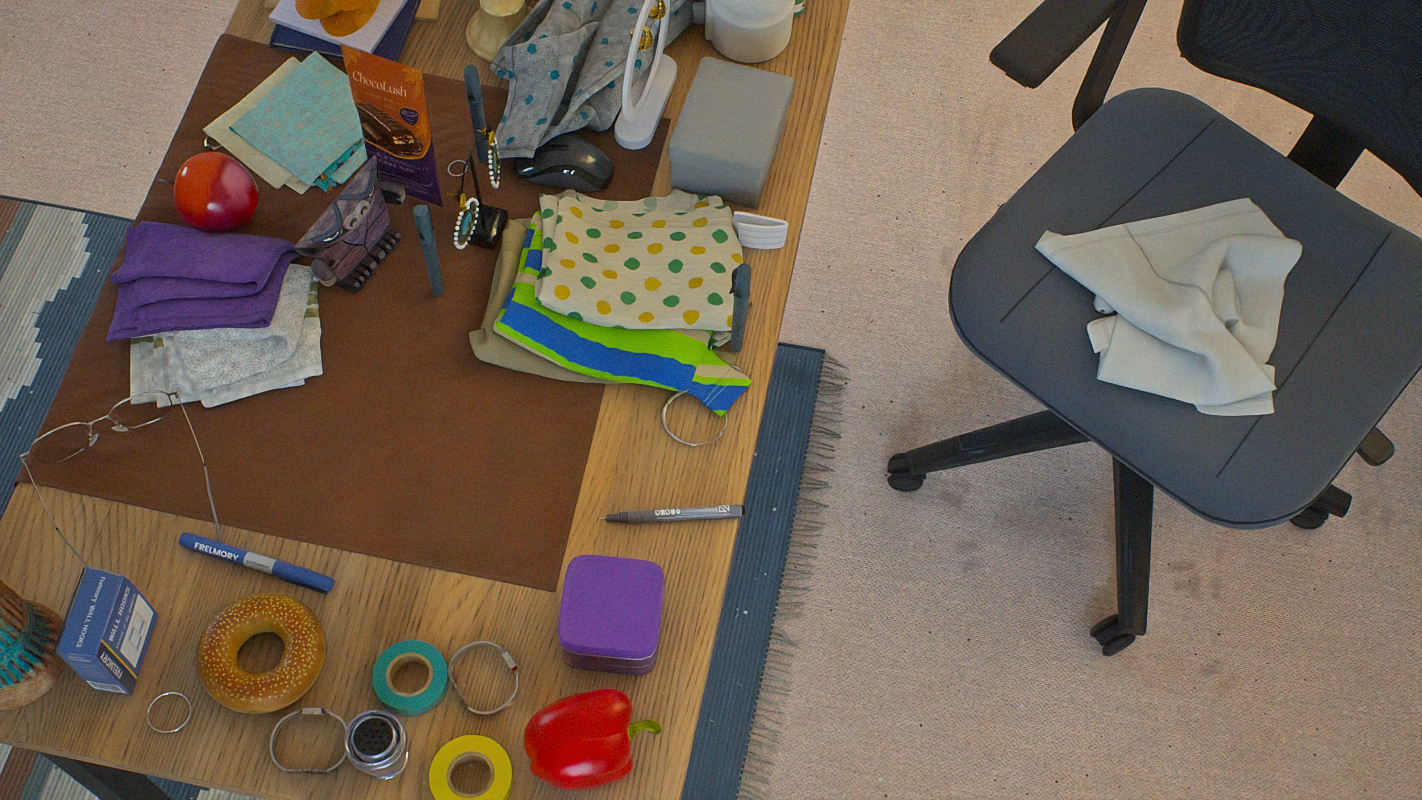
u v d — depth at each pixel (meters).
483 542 1.345
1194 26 1.820
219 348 1.401
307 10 1.555
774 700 2.061
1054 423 2.130
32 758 1.991
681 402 1.415
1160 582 2.156
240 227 1.488
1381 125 1.802
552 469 1.379
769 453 2.225
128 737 1.257
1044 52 1.689
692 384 1.405
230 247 1.434
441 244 1.486
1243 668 2.101
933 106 2.533
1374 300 1.817
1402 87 1.732
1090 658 2.101
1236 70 1.870
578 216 1.483
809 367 2.293
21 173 2.418
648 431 1.401
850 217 2.426
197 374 1.389
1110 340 1.769
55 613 1.294
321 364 1.412
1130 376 1.756
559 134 1.498
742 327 1.401
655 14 1.475
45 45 2.537
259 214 1.496
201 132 1.538
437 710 1.275
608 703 1.207
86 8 2.575
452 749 1.243
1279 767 2.039
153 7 2.581
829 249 2.397
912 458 2.141
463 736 1.248
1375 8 1.699
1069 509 2.204
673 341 1.409
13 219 2.372
